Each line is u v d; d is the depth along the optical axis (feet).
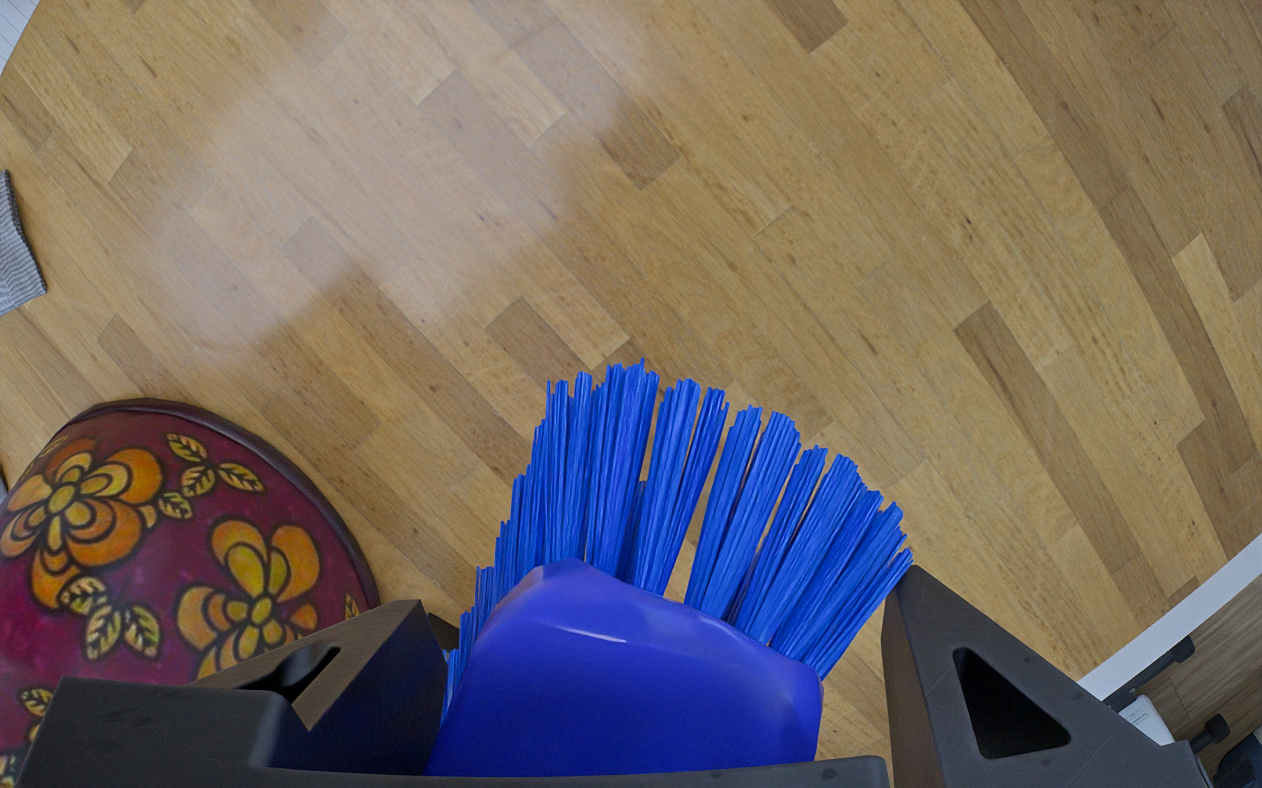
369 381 1.206
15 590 0.881
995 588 1.347
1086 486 1.280
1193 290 1.157
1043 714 0.319
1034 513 1.296
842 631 0.351
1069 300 1.166
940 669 0.344
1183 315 1.173
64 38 0.995
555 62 1.047
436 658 0.423
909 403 1.224
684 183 1.108
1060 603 1.364
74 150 1.061
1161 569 1.345
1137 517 1.304
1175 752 0.287
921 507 1.288
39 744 0.239
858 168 1.100
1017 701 0.332
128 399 1.210
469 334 1.182
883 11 1.021
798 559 0.330
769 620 0.316
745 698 0.297
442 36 1.030
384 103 1.061
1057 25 1.019
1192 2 0.993
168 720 0.250
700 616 0.290
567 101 1.067
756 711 0.299
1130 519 1.305
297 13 1.009
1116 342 1.190
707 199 1.116
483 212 1.119
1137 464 1.267
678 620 0.288
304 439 1.239
